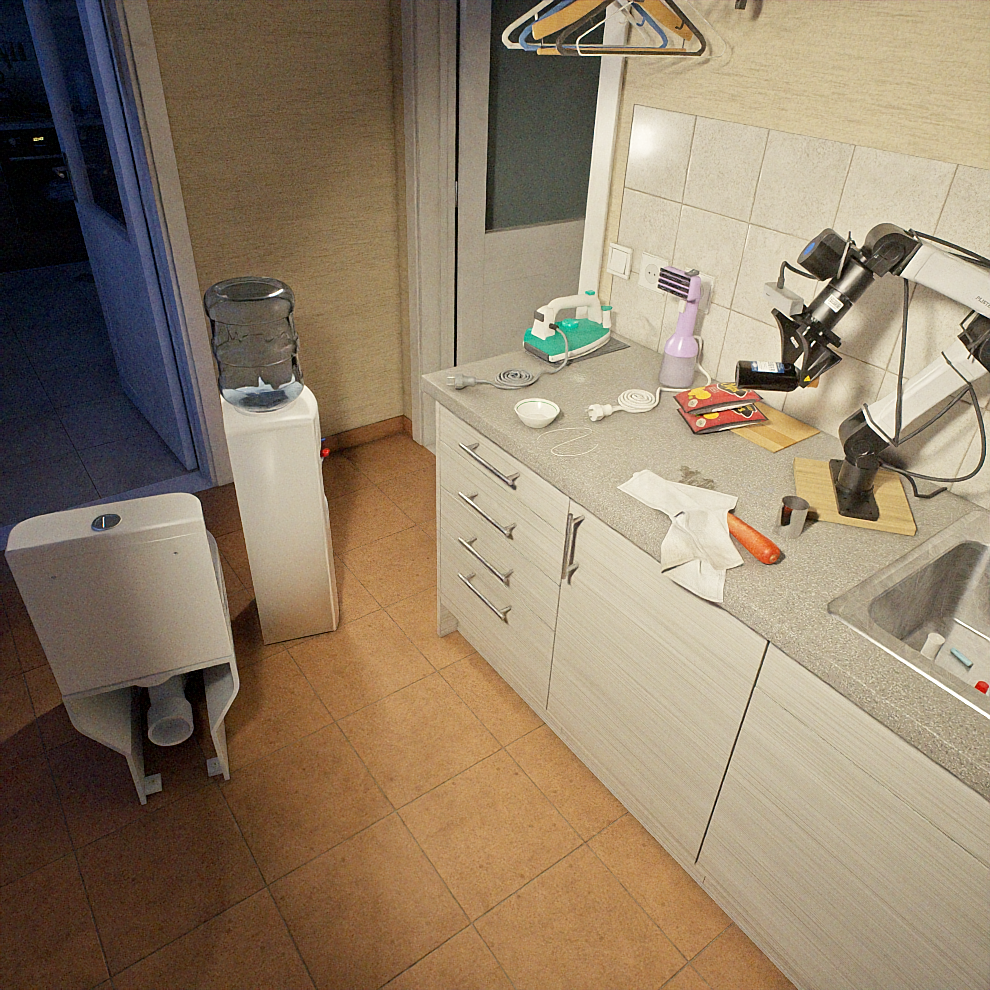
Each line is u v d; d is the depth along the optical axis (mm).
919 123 1370
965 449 1480
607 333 2076
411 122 2659
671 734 1562
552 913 1692
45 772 1937
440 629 2372
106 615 1551
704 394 1659
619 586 1552
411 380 3252
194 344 2713
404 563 2688
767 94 1586
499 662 2106
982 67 1267
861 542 1372
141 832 1813
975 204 1337
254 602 2494
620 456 1592
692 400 1656
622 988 1569
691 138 1769
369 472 3175
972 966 1130
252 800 1895
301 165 2651
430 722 2116
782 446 1646
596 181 2035
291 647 2334
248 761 1988
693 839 1612
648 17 1600
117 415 3496
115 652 1606
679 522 1379
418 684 2228
